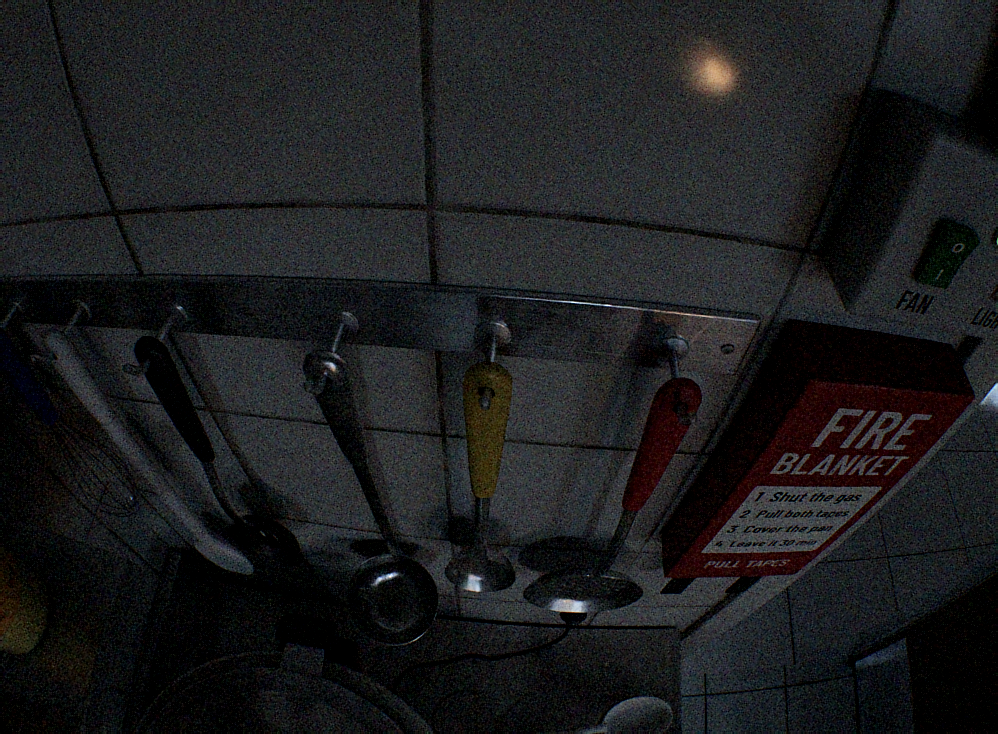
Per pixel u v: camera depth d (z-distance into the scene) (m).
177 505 0.490
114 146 0.245
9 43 0.184
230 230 0.291
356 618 0.562
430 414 0.408
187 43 0.203
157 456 0.516
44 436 0.475
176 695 0.484
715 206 0.255
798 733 1.349
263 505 0.568
